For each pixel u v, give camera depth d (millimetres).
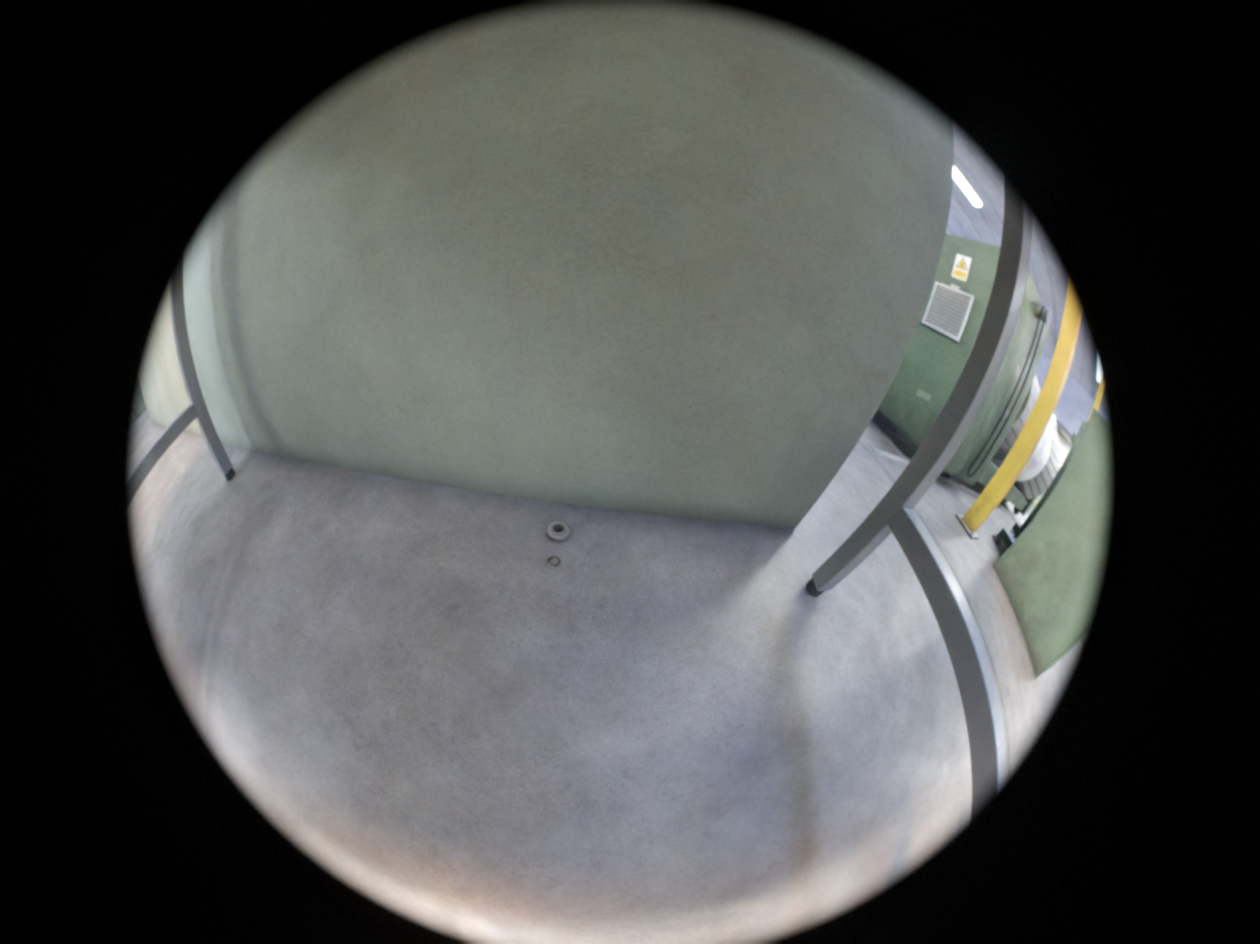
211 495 221
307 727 117
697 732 241
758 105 102
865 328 265
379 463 404
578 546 410
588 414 362
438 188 165
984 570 535
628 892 81
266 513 278
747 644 333
